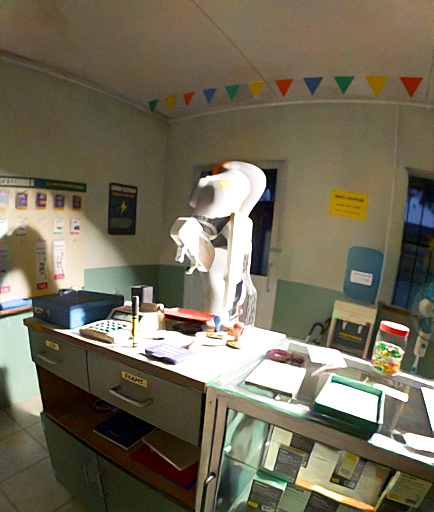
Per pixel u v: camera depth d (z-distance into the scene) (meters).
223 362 0.726
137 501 0.961
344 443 0.490
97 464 1.036
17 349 2.057
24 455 1.637
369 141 1.590
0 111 1.217
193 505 0.835
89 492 1.178
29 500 1.330
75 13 0.817
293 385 0.609
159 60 1.363
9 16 0.722
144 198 2.592
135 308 0.733
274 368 0.688
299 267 2.313
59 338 0.903
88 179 2.024
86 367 0.869
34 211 1.759
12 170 1.498
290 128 1.869
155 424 0.765
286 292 2.455
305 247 2.222
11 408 2.096
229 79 1.592
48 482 1.471
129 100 1.938
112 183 2.226
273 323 2.622
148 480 0.915
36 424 1.949
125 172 2.285
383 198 1.722
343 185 1.853
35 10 0.731
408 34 0.717
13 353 2.037
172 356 0.696
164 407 0.725
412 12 0.576
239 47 1.179
